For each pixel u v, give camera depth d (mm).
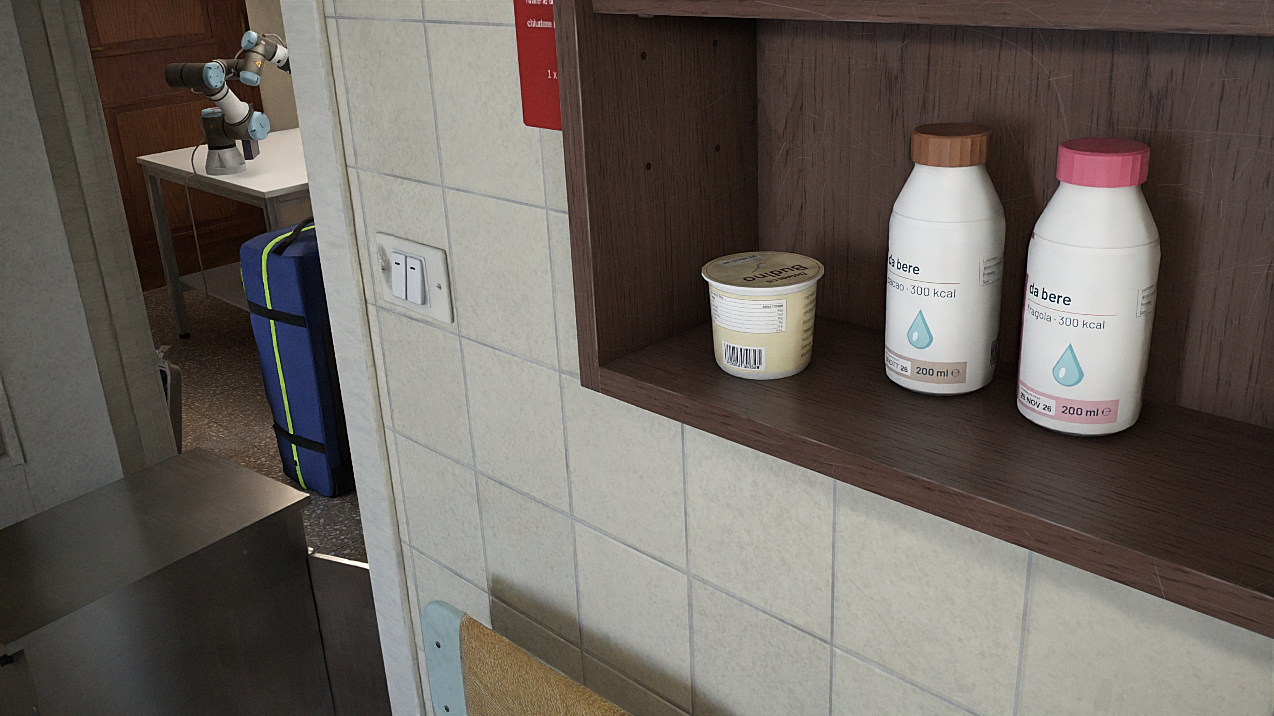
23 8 1790
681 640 997
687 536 949
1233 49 515
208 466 1899
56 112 1860
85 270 1952
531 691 1029
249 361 4037
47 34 1814
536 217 968
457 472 1192
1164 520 478
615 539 1024
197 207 4958
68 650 1512
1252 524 471
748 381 642
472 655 1085
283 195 3457
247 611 1745
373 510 1337
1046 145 593
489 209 1014
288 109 5158
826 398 614
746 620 926
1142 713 684
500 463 1126
